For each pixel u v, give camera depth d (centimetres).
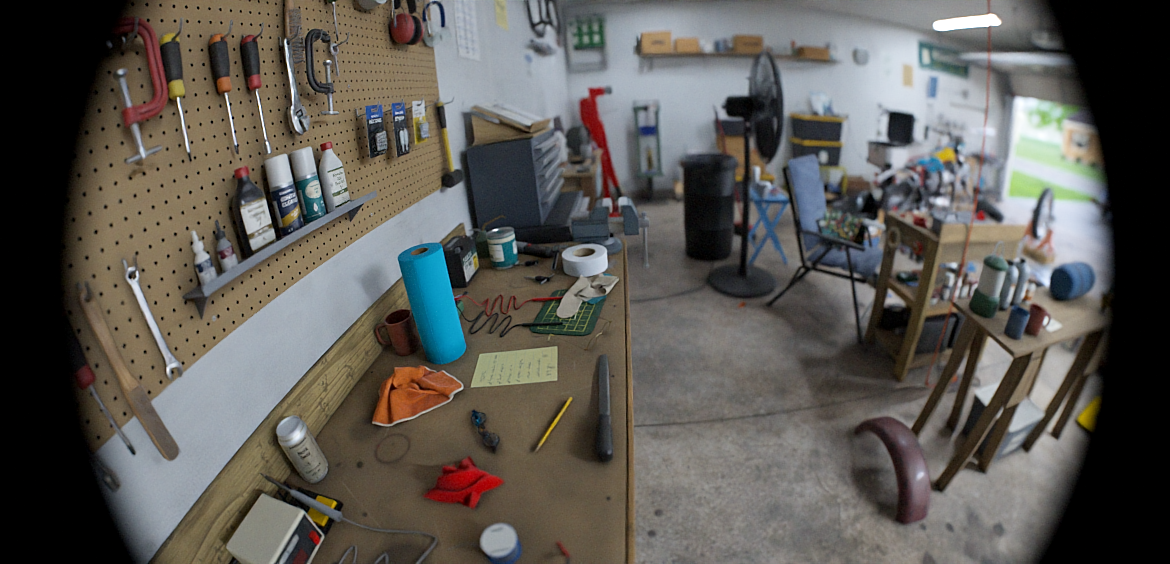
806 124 467.1
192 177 39.6
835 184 545.8
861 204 303.8
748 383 200.4
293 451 51.5
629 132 550.0
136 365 28.7
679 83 514.7
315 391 68.8
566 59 513.9
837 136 467.5
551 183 176.3
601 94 393.3
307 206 64.1
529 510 53.2
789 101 505.2
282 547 36.3
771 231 318.7
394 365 90.8
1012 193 529.1
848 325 231.6
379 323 96.7
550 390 79.3
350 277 87.6
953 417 130.4
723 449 162.8
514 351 93.2
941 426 136.1
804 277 294.5
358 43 82.4
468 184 170.4
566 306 110.3
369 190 93.5
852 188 514.6
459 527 50.3
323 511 47.1
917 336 160.2
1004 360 156.7
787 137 527.4
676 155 557.3
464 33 159.6
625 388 77.7
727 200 329.6
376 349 94.2
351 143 84.5
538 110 326.3
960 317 157.6
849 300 259.7
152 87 29.5
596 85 526.3
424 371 86.5
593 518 51.3
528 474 59.8
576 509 53.0
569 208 188.7
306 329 70.3
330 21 69.8
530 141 153.7
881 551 96.6
